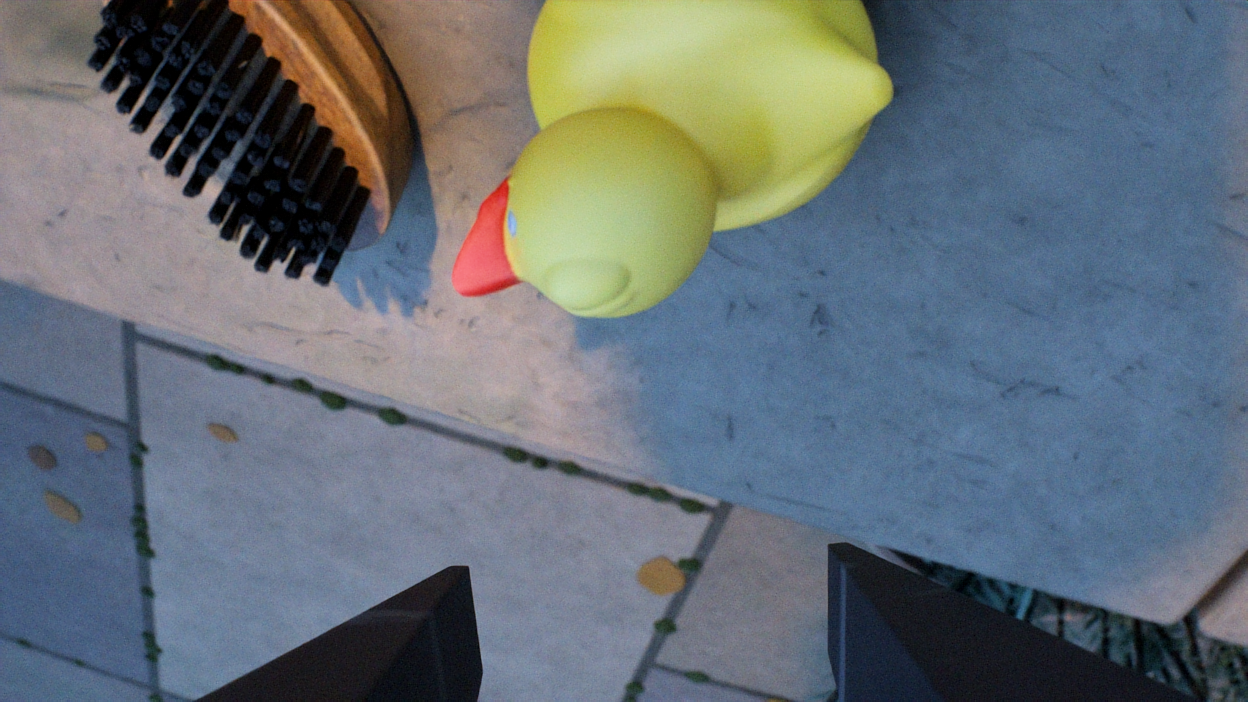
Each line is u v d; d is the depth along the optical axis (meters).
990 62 0.310
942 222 0.346
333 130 0.324
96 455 1.485
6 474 1.555
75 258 0.418
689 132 0.272
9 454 1.523
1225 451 0.383
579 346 0.403
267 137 0.303
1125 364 0.367
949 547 0.437
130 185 0.390
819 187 0.295
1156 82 0.304
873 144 0.333
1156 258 0.340
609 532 1.399
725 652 1.517
